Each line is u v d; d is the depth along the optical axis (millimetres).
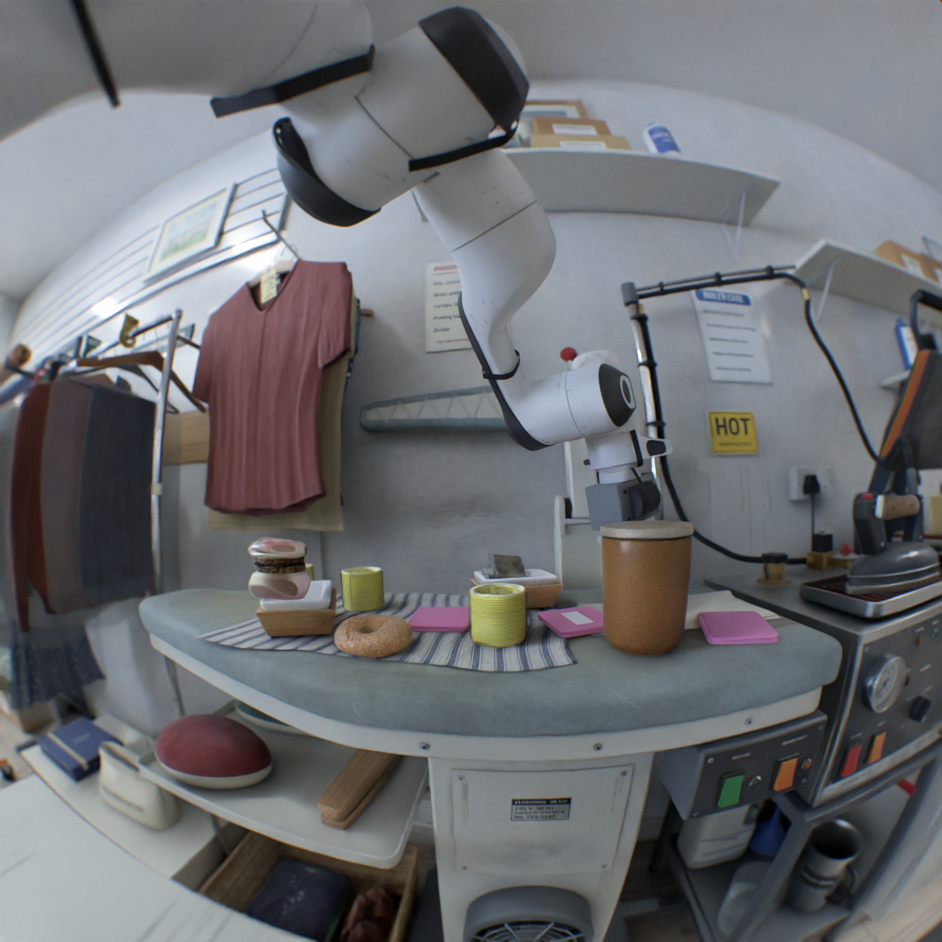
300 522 741
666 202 746
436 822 351
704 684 242
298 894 498
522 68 146
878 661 223
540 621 452
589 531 652
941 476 585
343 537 884
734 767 228
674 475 772
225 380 734
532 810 332
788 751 217
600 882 307
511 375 444
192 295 1044
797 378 722
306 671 309
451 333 869
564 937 254
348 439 898
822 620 305
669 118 813
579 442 674
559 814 326
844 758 218
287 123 186
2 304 1288
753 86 657
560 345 832
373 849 329
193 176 1124
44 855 54
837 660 215
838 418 692
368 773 450
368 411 802
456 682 295
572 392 429
